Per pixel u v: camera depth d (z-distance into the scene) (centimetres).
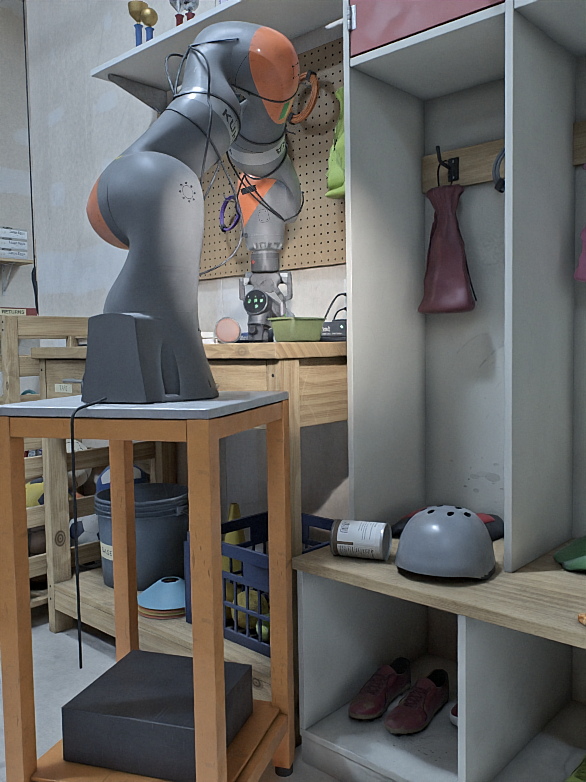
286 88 142.7
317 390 159.8
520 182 131.7
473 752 124.5
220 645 109.8
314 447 208.4
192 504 107.0
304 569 143.7
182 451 250.9
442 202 165.6
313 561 143.2
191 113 129.3
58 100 293.4
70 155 289.6
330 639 153.9
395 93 166.0
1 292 455.3
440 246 165.2
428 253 171.2
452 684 167.2
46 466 216.8
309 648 148.6
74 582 219.6
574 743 141.9
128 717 121.7
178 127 129.4
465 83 163.8
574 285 153.1
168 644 179.7
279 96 143.7
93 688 132.3
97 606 201.8
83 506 234.4
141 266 119.5
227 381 158.7
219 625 109.4
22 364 217.2
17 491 118.5
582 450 154.0
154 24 226.0
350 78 153.2
